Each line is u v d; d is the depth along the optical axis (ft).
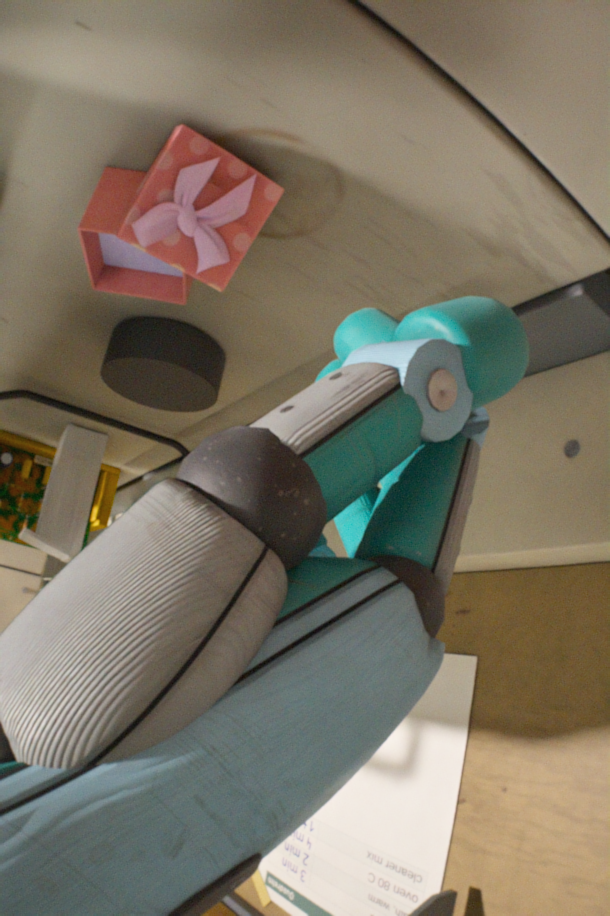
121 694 0.191
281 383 1.339
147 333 1.100
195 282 0.989
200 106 0.612
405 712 0.257
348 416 0.266
